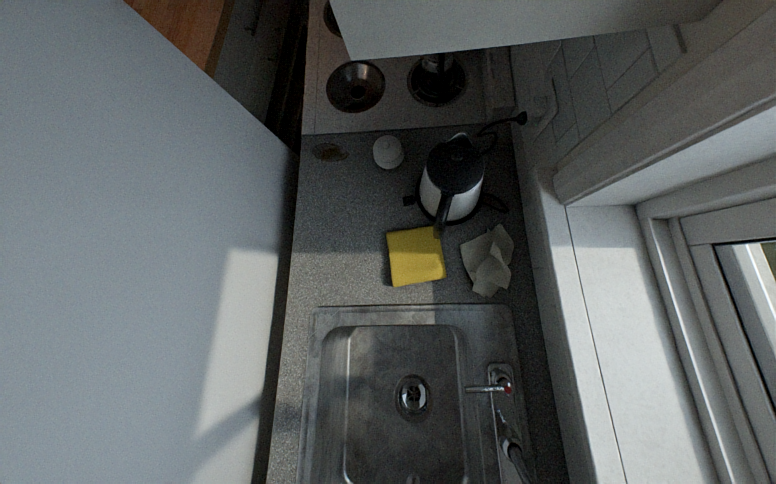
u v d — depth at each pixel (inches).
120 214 17.09
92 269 15.68
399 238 28.87
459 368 32.09
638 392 17.74
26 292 13.37
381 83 35.10
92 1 16.69
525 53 27.07
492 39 11.08
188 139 21.96
